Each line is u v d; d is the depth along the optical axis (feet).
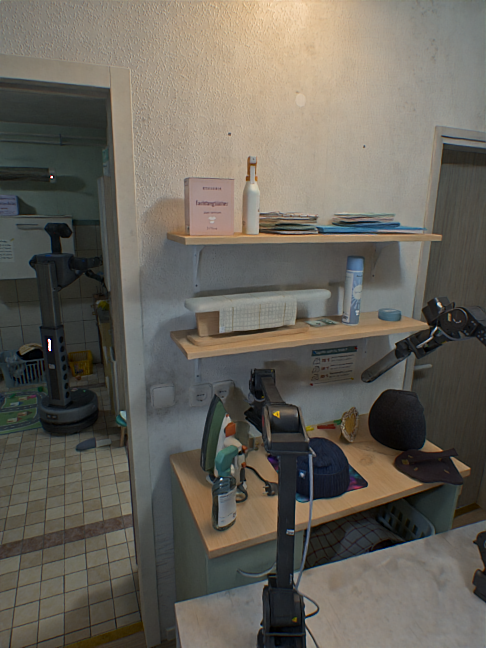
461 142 5.097
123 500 7.969
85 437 10.142
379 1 4.216
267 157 4.195
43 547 6.800
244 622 3.184
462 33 4.701
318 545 4.906
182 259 4.132
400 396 4.726
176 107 3.743
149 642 5.210
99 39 3.375
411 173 4.929
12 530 7.136
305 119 4.244
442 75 4.743
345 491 4.002
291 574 2.722
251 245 4.377
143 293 4.070
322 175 4.484
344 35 4.169
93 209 13.621
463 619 3.206
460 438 7.318
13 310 13.474
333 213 4.658
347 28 4.161
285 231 3.870
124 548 6.825
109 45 3.414
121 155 3.637
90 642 5.272
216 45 3.733
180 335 4.134
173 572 5.109
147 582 4.948
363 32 4.238
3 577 6.199
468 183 5.919
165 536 4.920
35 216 12.476
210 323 3.940
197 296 4.293
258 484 4.111
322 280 4.833
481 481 7.812
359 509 3.861
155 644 5.258
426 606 3.322
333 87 4.270
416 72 4.601
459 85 4.871
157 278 4.085
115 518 7.495
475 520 7.530
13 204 12.248
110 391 11.100
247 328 3.957
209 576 3.460
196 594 3.947
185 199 3.667
